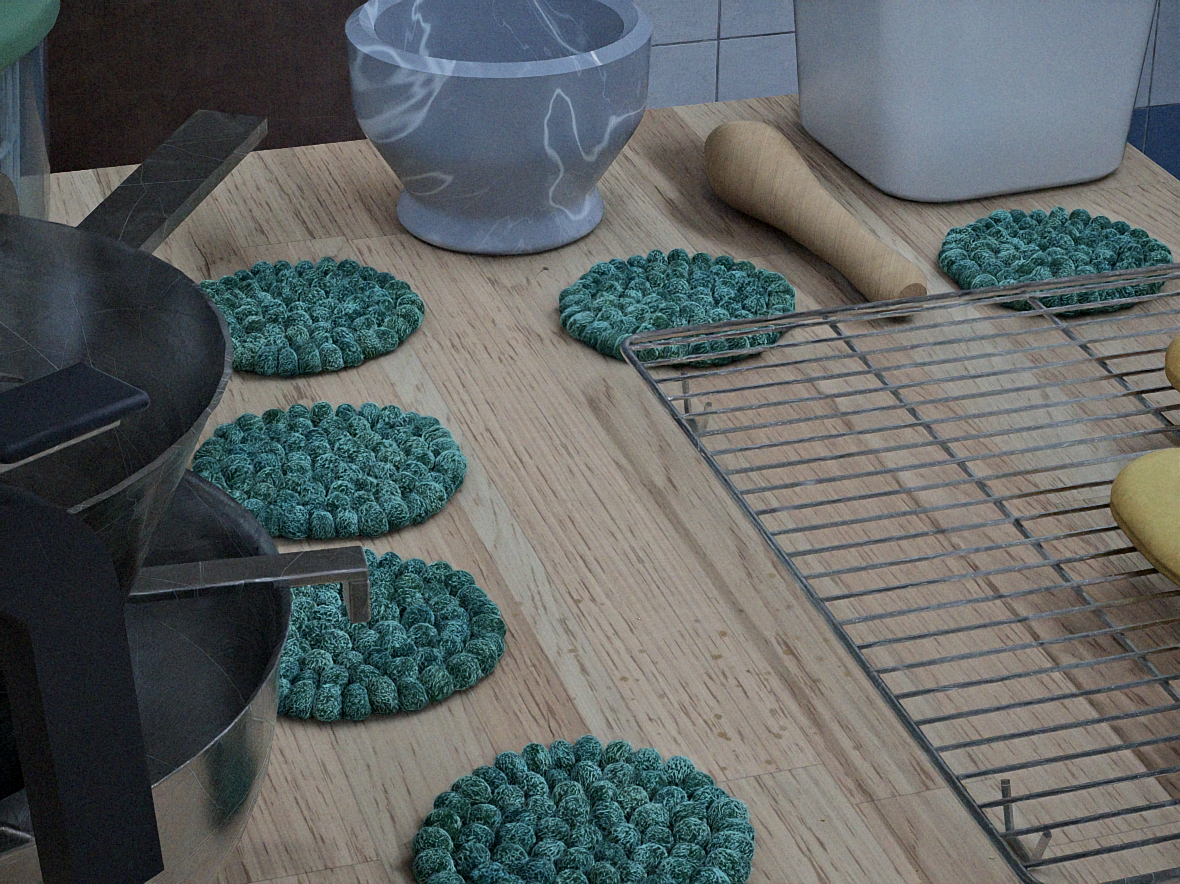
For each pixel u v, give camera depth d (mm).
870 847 850
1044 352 1165
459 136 1200
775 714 916
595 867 822
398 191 1317
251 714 720
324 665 926
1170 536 946
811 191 1242
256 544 790
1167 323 1192
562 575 996
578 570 999
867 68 1294
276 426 1076
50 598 524
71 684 536
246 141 931
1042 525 1032
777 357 1158
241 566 764
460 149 1204
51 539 519
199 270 1233
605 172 1341
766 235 1274
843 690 929
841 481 1061
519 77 1185
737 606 978
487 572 997
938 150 1288
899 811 867
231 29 2350
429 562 1004
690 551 1012
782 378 1141
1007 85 1281
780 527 1029
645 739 902
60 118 2339
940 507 999
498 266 1240
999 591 988
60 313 793
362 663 929
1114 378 1098
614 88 1213
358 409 1112
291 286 1197
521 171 1212
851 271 1201
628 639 957
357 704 906
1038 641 917
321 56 2386
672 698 924
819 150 1369
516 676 936
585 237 1270
